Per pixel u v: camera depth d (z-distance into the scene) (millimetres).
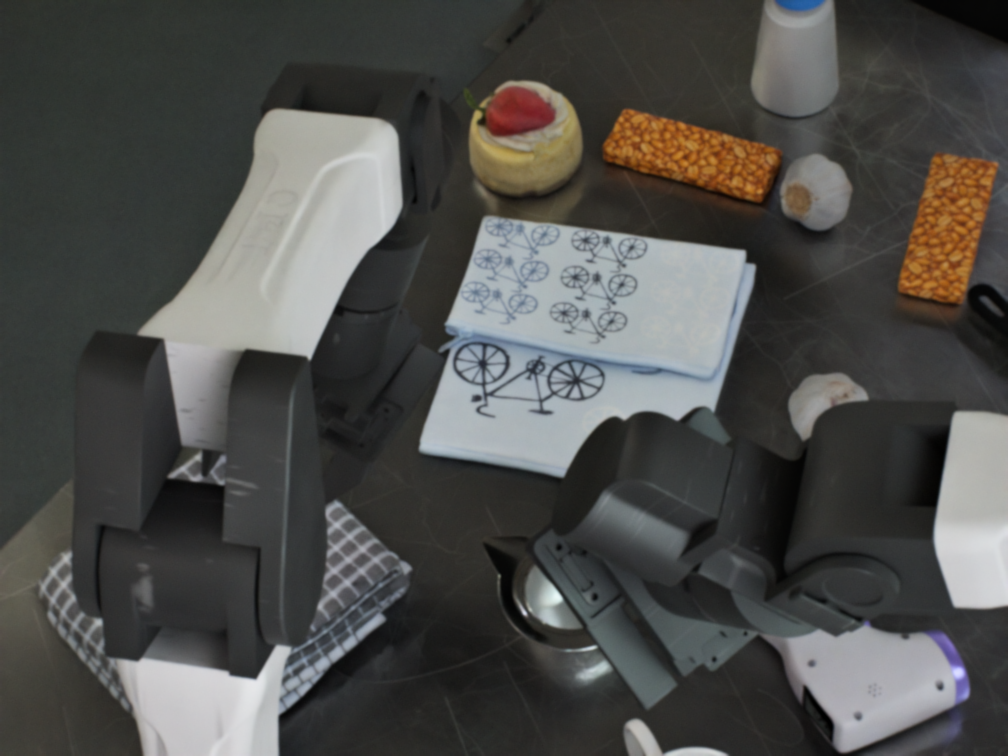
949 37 1482
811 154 1429
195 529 825
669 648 962
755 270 1375
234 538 814
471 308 1352
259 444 802
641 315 1343
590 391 1321
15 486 2365
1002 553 780
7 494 2359
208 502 834
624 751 1180
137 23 2793
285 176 914
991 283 1351
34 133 2690
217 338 824
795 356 1331
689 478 837
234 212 898
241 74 2719
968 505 781
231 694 847
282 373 801
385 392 1119
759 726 1182
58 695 1234
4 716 1229
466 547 1269
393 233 1021
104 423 814
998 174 1404
